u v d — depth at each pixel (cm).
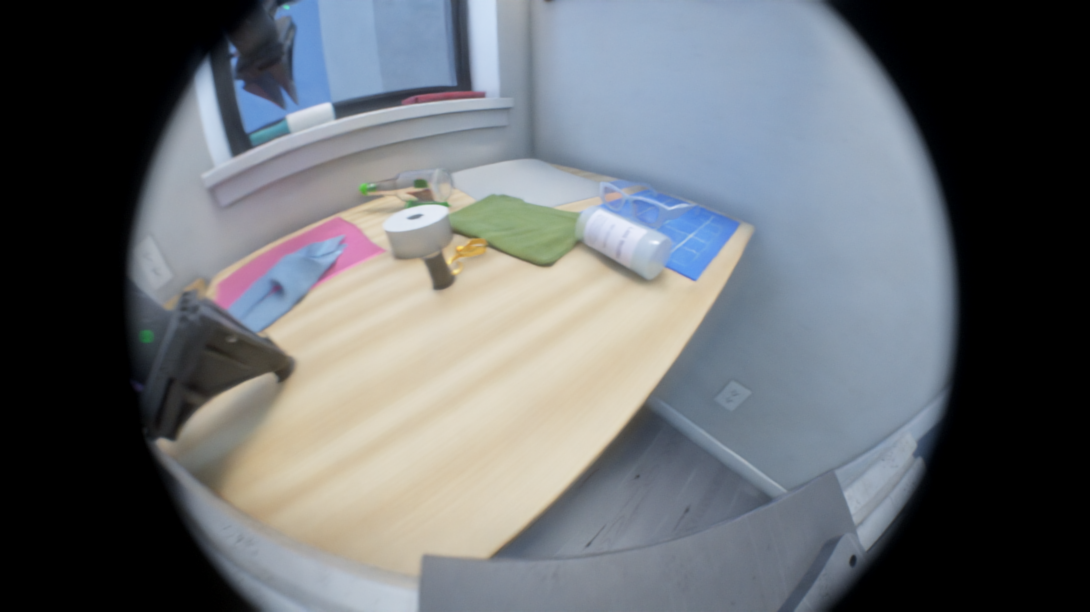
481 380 17.8
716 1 24.2
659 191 54.0
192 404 8.3
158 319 6.0
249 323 20.8
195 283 28.6
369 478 12.1
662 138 49.5
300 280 26.0
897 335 24.9
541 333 21.2
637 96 47.9
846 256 30.8
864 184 23.2
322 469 11.9
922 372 19.9
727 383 65.0
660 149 51.2
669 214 34.2
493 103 59.6
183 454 8.6
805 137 28.3
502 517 11.2
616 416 15.6
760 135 34.4
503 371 18.4
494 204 42.2
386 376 17.7
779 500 7.1
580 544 61.6
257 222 37.1
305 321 22.1
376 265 29.9
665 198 49.3
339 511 10.3
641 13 35.0
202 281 30.3
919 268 18.3
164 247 20.9
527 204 43.0
